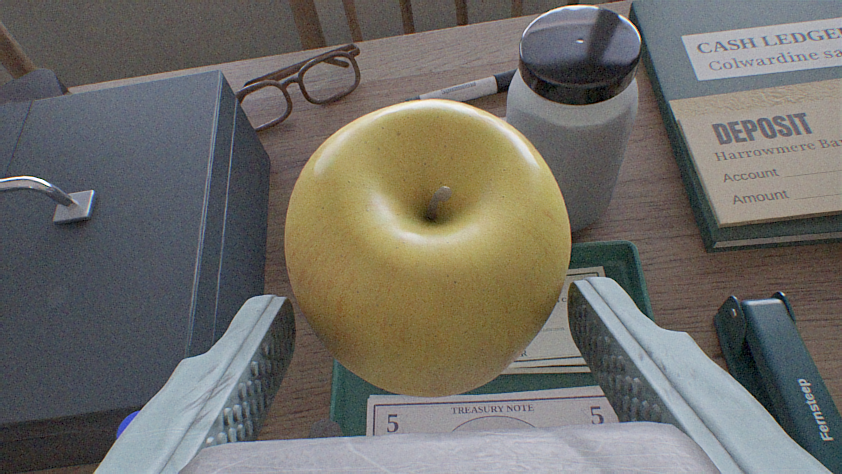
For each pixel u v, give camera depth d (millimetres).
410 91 504
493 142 134
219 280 340
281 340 138
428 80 508
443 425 344
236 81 539
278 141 493
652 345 107
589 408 337
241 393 106
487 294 119
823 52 445
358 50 492
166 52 1287
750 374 337
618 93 298
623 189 424
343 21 1253
